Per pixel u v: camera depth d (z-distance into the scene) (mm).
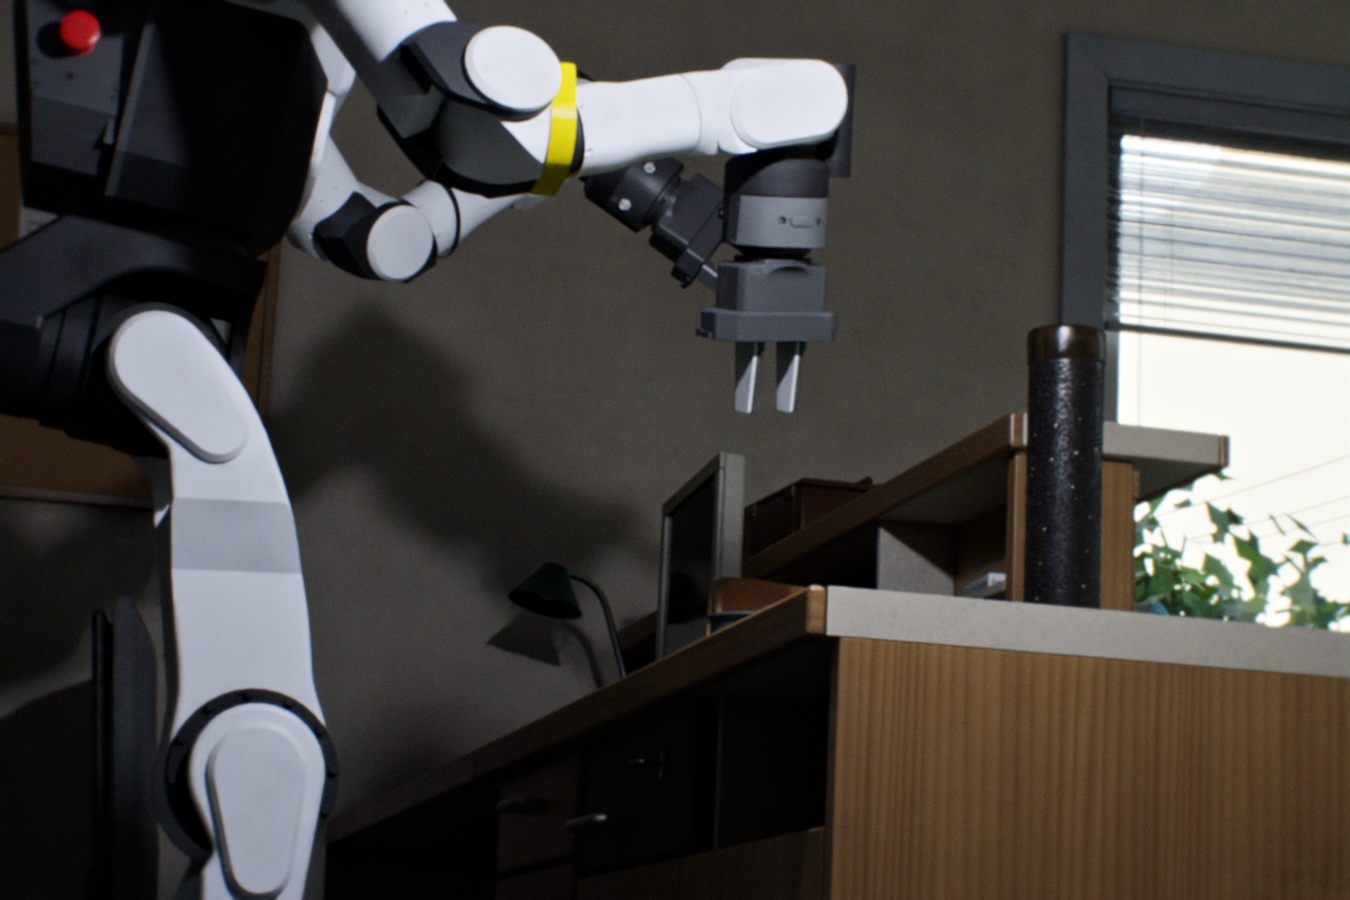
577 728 2882
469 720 4753
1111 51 5221
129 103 2489
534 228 4932
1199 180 5250
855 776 2125
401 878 4682
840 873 2109
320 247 2972
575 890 2960
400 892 4677
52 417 2511
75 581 4650
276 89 2515
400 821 4132
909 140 5118
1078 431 2565
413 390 4833
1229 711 2201
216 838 2413
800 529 3838
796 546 3844
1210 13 5299
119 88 2498
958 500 3409
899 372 5035
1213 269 5236
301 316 4812
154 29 2493
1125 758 2175
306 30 2524
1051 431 2567
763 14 5099
